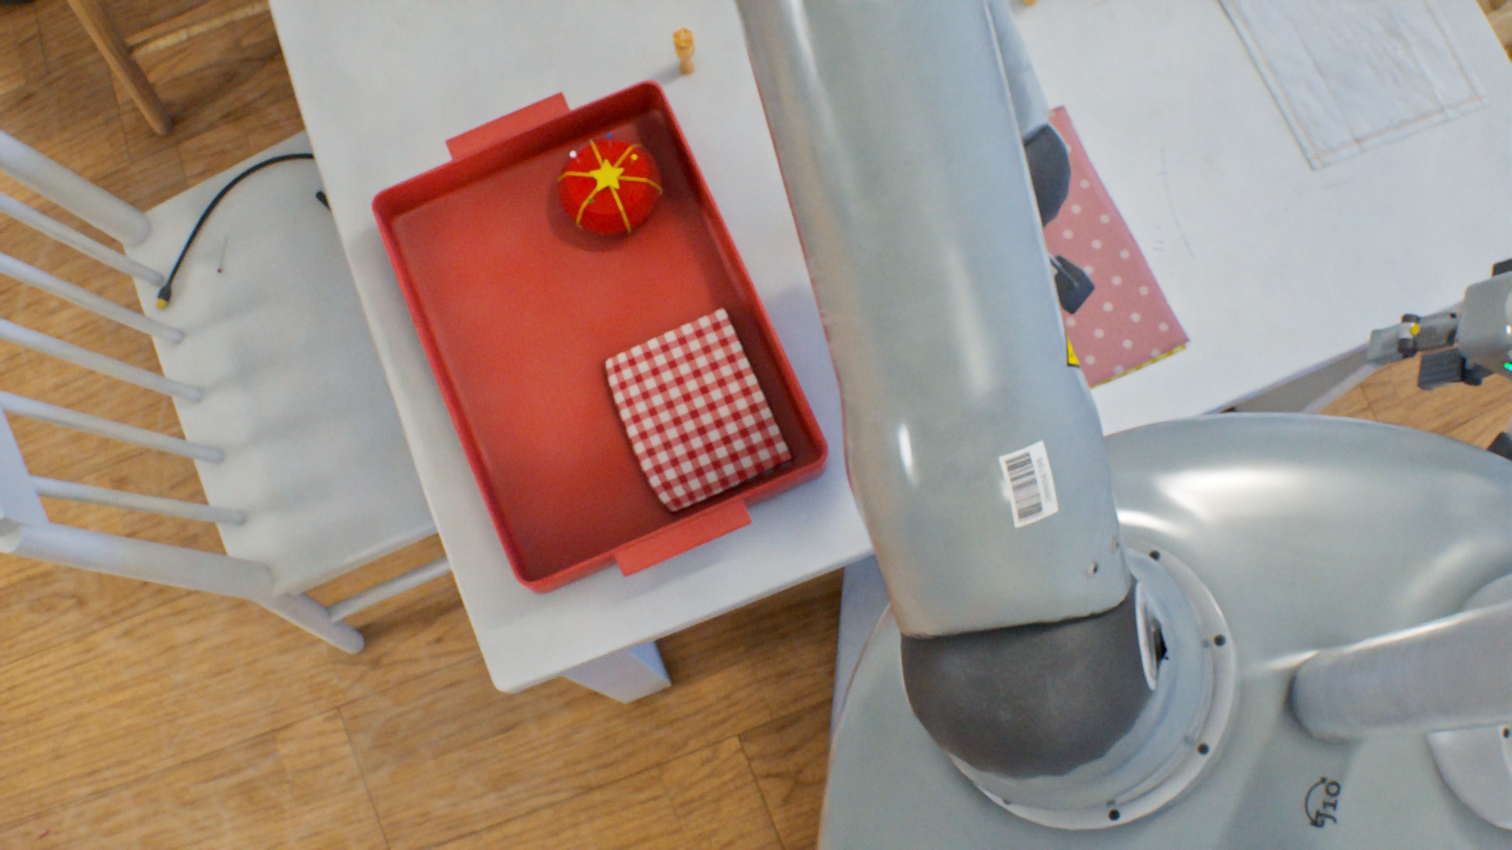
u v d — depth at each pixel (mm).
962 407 549
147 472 1825
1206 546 815
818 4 510
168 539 1804
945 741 624
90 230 1907
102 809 1723
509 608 1035
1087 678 591
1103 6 1134
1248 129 1107
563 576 996
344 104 1130
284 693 1755
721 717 1738
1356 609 805
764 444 1042
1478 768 749
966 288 537
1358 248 1082
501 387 1070
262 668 1763
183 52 1966
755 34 534
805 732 1731
